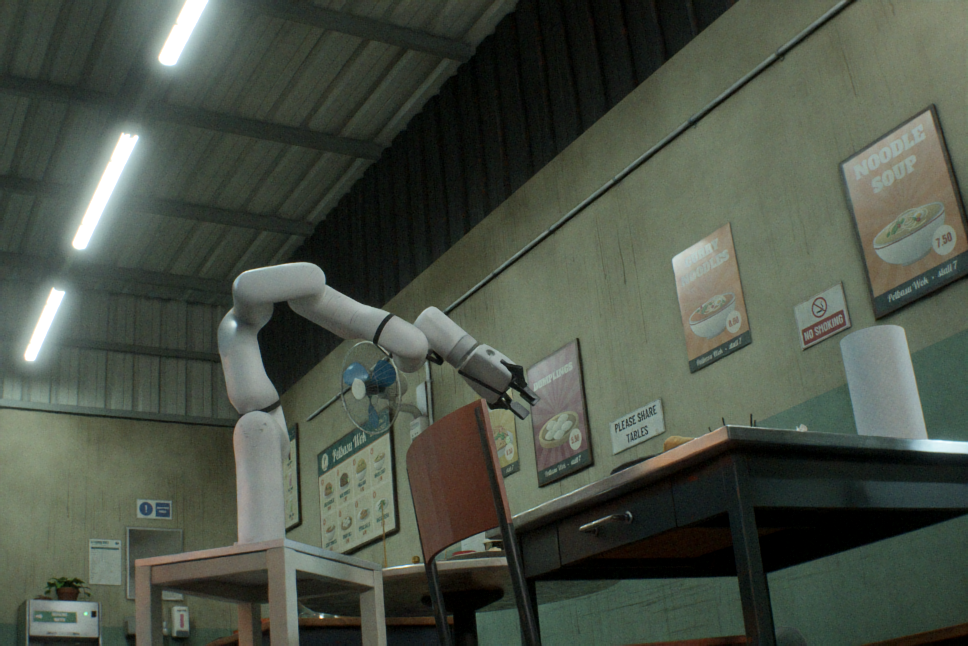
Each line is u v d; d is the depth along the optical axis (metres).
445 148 5.537
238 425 2.235
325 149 5.993
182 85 5.421
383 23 5.120
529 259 4.644
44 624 6.171
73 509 6.901
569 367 4.274
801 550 2.331
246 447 2.217
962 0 2.822
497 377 2.364
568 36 4.691
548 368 4.401
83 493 6.973
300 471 6.662
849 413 3.047
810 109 3.307
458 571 2.531
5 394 6.973
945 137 2.845
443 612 1.891
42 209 6.452
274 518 2.178
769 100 3.472
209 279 7.587
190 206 6.564
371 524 5.657
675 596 3.596
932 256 2.835
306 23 4.940
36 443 6.929
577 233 4.353
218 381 7.813
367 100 5.773
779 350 3.321
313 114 5.854
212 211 6.629
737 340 3.483
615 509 1.902
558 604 4.171
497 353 2.381
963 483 1.939
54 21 4.816
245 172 6.292
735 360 3.487
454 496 1.713
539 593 3.009
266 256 7.344
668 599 3.625
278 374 7.315
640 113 4.075
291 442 6.797
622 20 4.329
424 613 3.215
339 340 6.468
